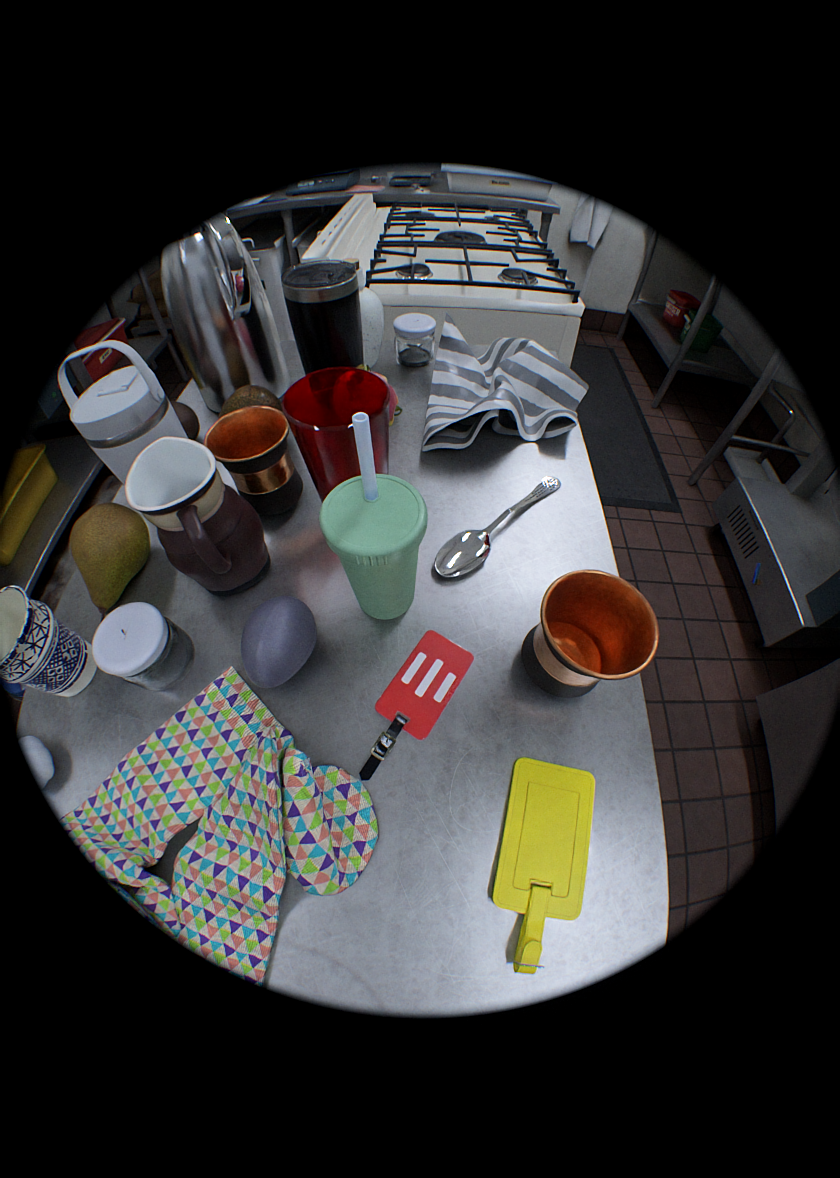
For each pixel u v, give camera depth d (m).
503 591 0.371
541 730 0.307
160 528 0.281
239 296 0.364
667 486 1.687
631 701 0.319
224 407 0.411
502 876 0.249
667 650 1.293
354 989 0.213
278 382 0.501
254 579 0.363
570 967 0.220
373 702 0.316
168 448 0.280
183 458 0.290
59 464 1.464
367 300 0.470
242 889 0.227
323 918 0.238
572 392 0.500
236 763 0.282
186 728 0.293
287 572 0.378
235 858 0.242
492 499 0.431
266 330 0.441
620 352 2.323
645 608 0.258
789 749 0.902
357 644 0.341
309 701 0.315
